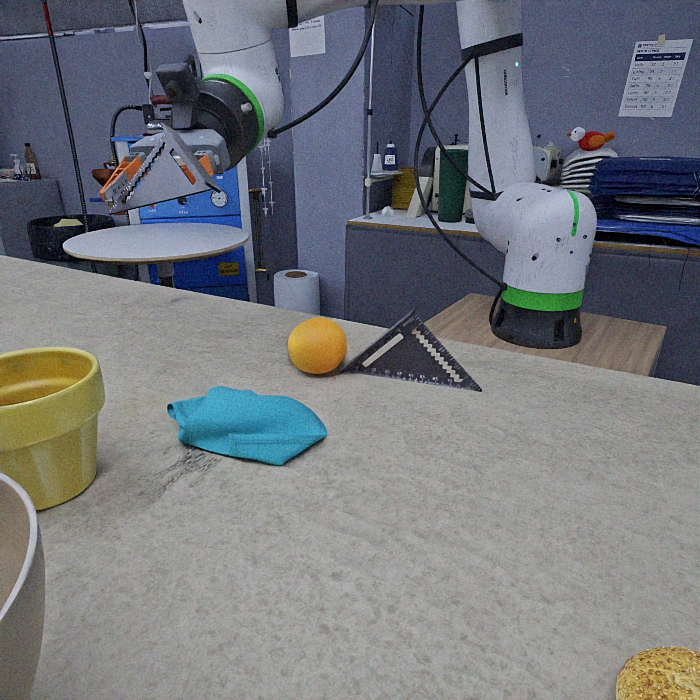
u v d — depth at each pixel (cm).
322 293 212.9
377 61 179.5
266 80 71.6
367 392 55.9
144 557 34.8
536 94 188.6
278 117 76.1
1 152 346.2
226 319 76.5
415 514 38.5
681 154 175.1
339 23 171.6
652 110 174.5
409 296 175.1
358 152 184.0
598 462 44.3
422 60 202.7
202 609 31.1
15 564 24.4
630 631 29.8
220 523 37.6
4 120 333.2
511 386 57.1
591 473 42.9
